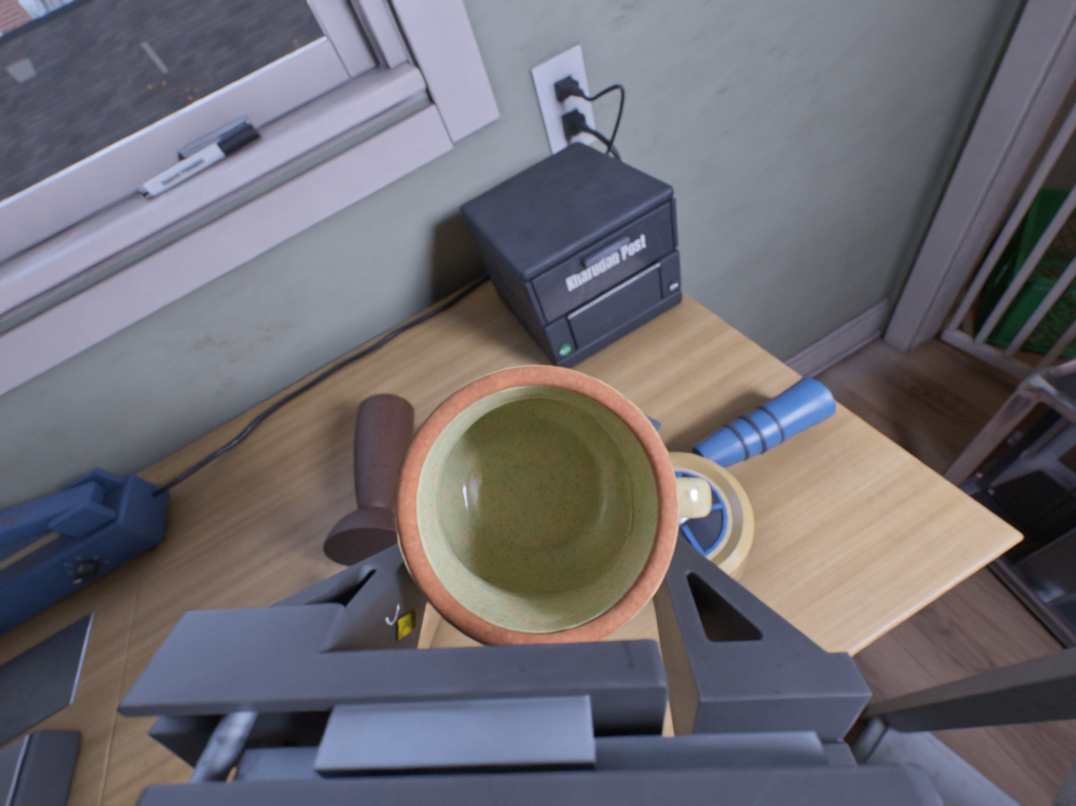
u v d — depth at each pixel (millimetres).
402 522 104
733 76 672
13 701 465
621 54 584
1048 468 1051
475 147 579
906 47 778
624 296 473
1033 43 791
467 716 67
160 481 615
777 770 56
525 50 535
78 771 399
